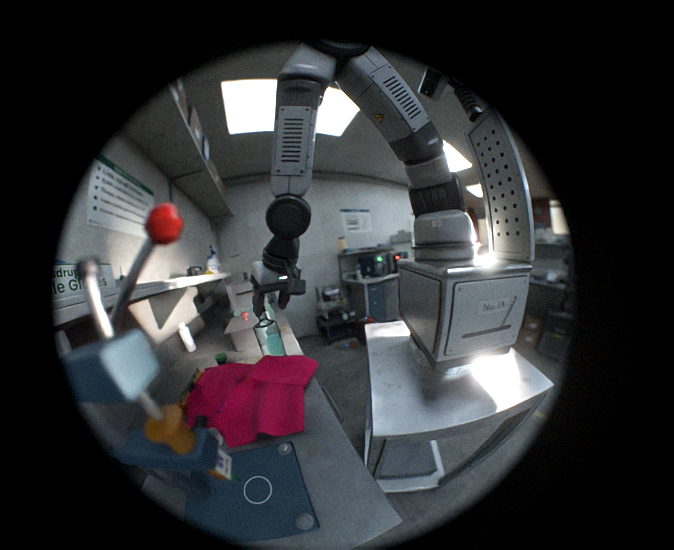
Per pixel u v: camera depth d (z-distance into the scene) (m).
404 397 0.228
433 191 0.210
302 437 0.212
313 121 0.125
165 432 0.053
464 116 0.473
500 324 0.149
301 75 0.073
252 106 0.597
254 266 0.271
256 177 1.669
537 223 1.459
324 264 2.287
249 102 0.550
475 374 0.203
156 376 0.356
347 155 1.529
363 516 0.071
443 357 0.196
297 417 0.244
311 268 2.236
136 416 0.196
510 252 0.146
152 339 0.425
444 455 0.443
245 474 0.132
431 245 0.240
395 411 0.207
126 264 0.330
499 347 0.159
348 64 0.062
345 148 1.381
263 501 0.094
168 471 0.065
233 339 0.538
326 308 2.102
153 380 0.334
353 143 1.279
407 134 0.138
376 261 1.986
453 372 0.229
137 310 0.372
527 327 0.754
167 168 0.486
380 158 1.591
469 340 0.173
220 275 0.860
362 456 0.627
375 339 0.450
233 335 0.535
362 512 0.077
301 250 2.136
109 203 0.203
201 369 0.449
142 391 0.055
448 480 0.231
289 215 0.204
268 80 0.393
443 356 0.195
